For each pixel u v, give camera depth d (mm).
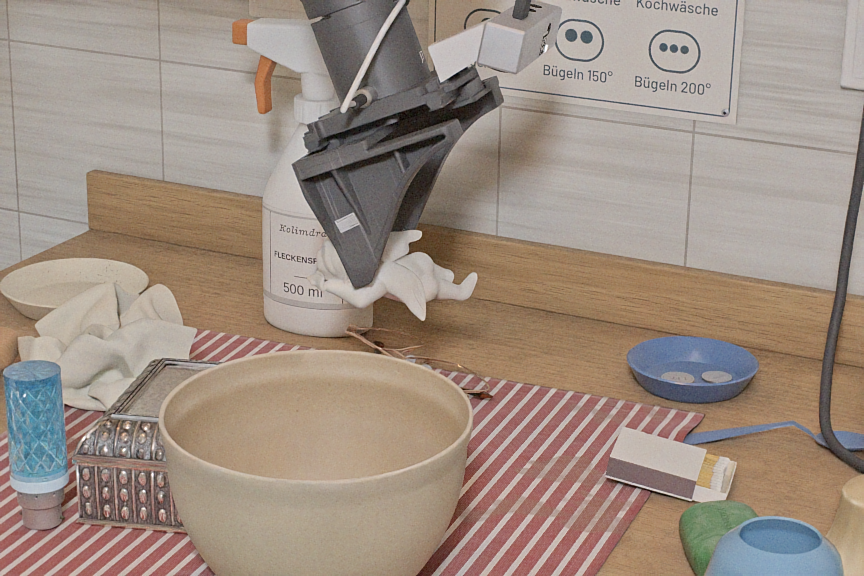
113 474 1087
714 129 1362
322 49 1133
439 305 1459
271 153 1531
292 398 1067
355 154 1103
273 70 1368
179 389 1013
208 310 1440
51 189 1640
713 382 1310
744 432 1221
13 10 1601
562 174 1424
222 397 1044
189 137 1561
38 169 1640
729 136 1358
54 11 1583
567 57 1391
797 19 1312
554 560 1069
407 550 957
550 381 1320
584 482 1165
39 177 1642
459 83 1117
